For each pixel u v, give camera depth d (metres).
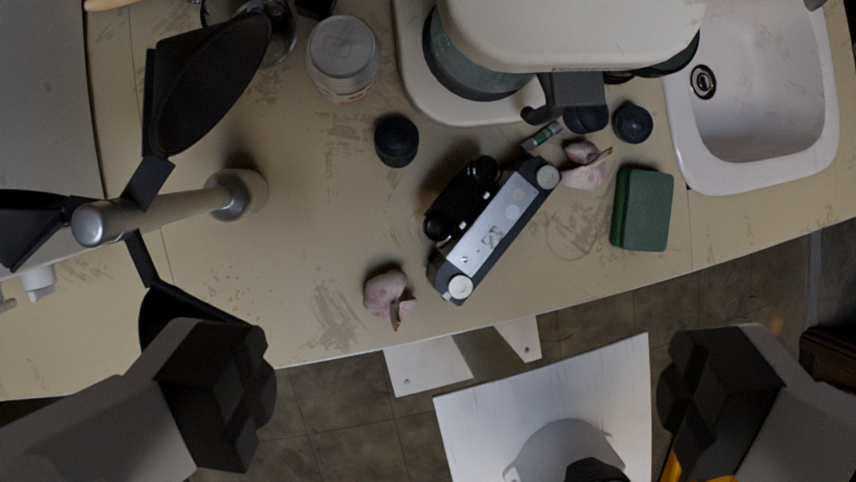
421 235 0.499
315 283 0.491
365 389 1.453
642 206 0.495
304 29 0.457
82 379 0.467
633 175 0.489
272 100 0.462
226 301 0.481
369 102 0.476
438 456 1.518
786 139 0.615
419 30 0.436
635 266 0.538
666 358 1.594
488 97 0.450
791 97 0.613
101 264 0.457
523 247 0.516
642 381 0.648
